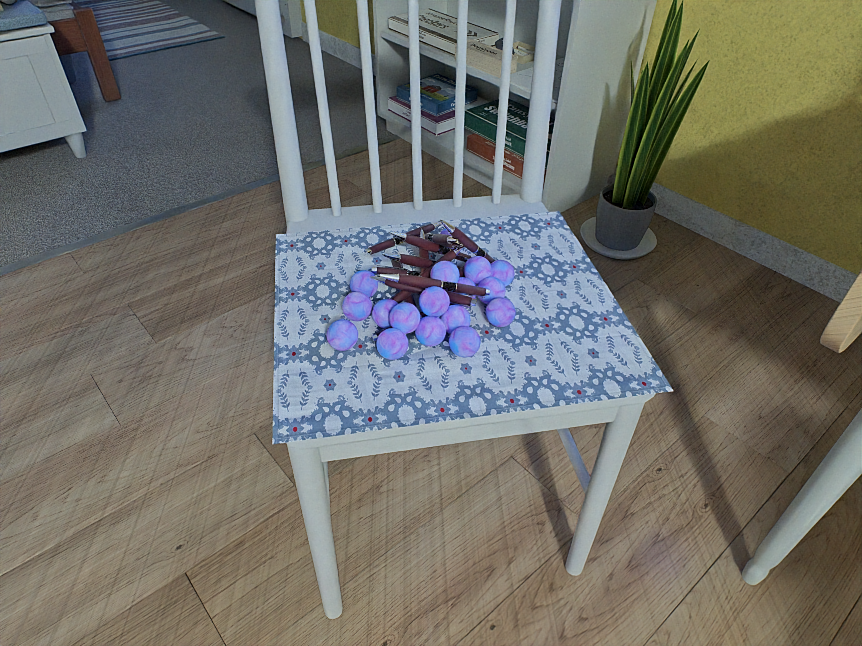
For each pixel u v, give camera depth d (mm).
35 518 1020
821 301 1505
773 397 1262
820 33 1302
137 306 1433
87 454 1119
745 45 1426
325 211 917
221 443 1144
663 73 1356
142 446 1135
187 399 1223
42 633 885
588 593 946
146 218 1713
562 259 836
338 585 862
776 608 936
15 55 1699
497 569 972
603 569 976
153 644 877
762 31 1386
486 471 1111
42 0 2056
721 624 916
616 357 694
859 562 995
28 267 1536
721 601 942
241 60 2696
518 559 985
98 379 1258
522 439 1167
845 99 1318
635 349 705
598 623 913
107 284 1493
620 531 1026
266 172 1934
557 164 1624
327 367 672
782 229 1544
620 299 1493
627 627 909
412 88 829
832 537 1027
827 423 1213
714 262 1619
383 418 620
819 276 1514
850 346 1384
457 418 622
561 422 701
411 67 815
